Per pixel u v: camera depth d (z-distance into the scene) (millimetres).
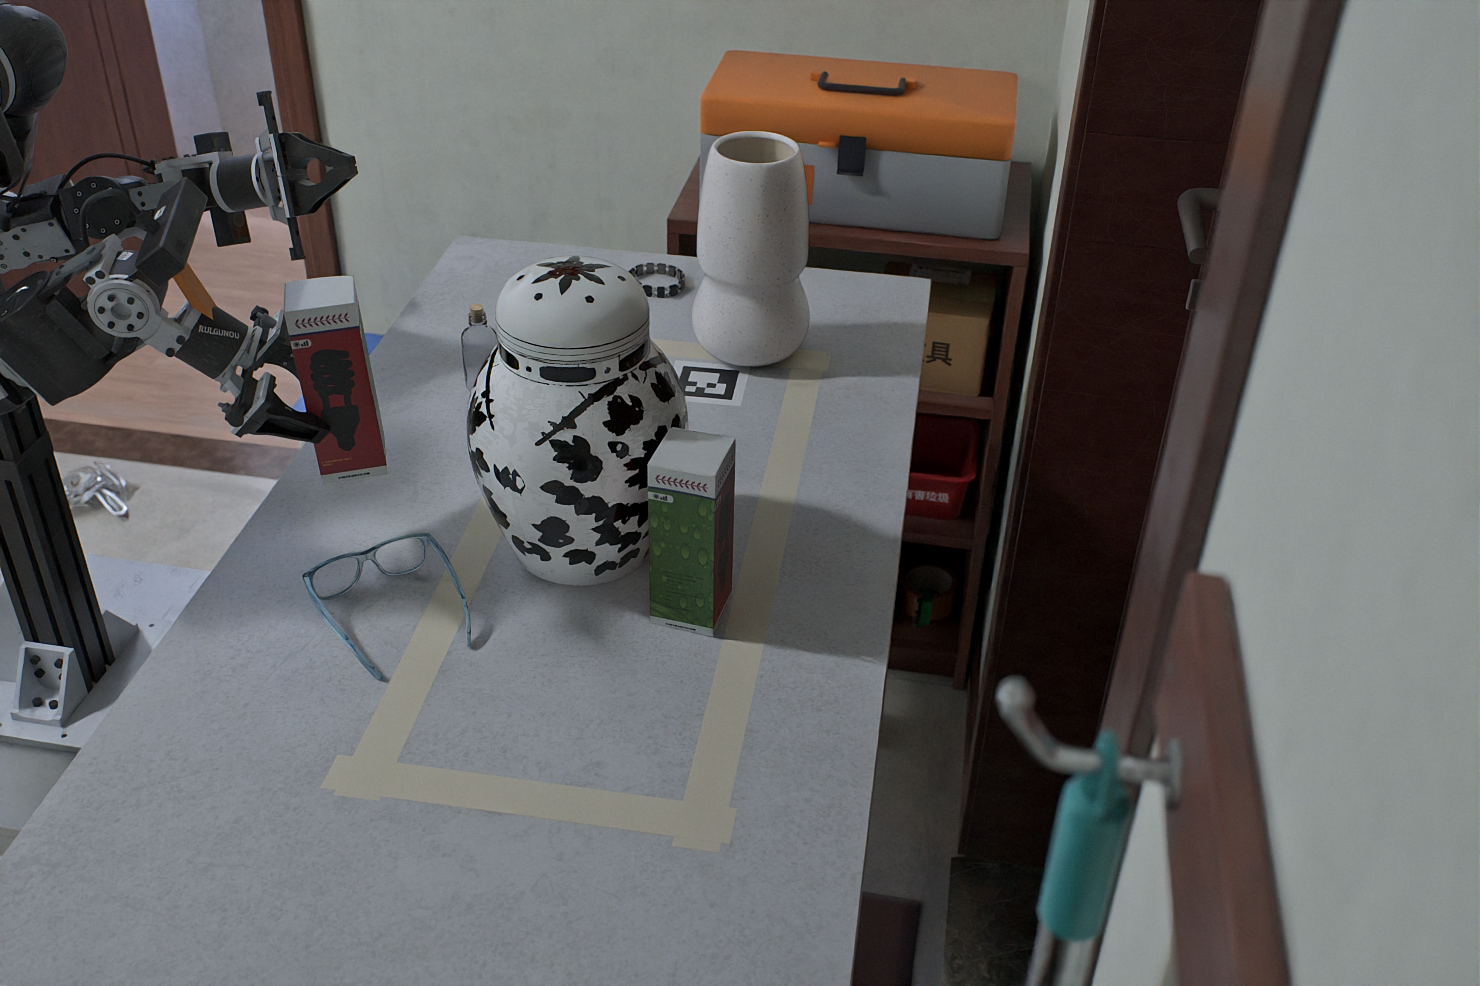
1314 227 477
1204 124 1476
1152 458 1706
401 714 1213
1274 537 481
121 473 2896
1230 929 411
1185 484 591
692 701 1233
